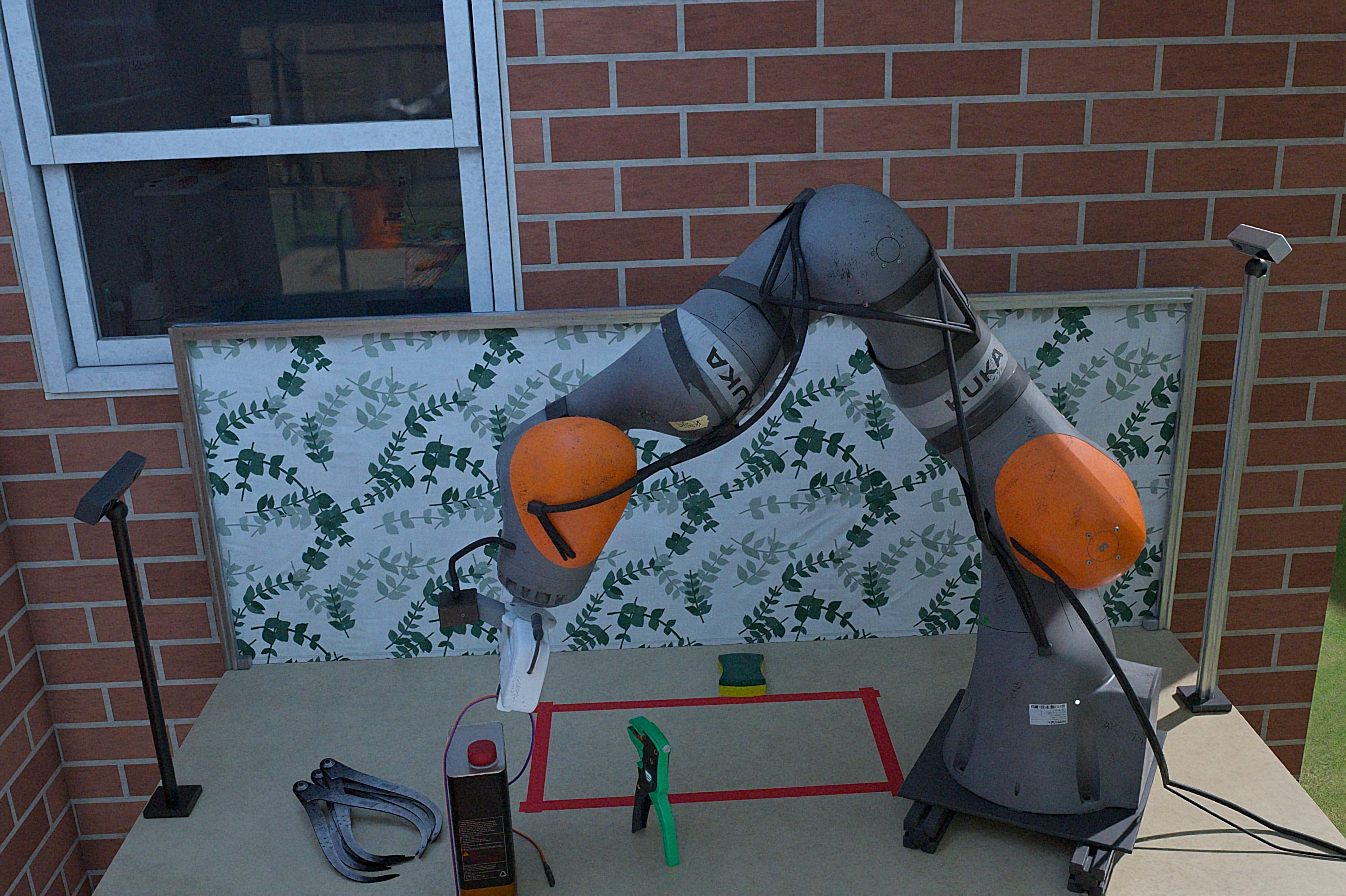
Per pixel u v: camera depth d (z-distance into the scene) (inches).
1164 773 60.71
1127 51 73.56
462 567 80.20
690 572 80.84
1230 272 78.19
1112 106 74.58
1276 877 59.25
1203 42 73.55
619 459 51.56
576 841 63.66
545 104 73.32
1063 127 74.88
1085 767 61.92
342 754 71.72
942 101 74.12
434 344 75.37
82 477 79.71
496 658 81.76
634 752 71.07
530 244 75.97
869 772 68.52
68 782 86.98
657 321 74.57
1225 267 78.07
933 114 74.35
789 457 78.48
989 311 75.82
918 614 82.37
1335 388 80.99
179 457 79.52
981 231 76.76
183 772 70.42
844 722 73.32
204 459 76.97
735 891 59.72
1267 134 75.46
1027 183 75.90
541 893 60.00
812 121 74.22
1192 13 72.99
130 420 78.60
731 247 76.50
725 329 52.25
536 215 75.41
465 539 79.58
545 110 73.43
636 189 75.14
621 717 74.59
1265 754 68.78
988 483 57.05
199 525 81.08
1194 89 74.42
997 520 58.27
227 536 78.99
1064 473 55.93
